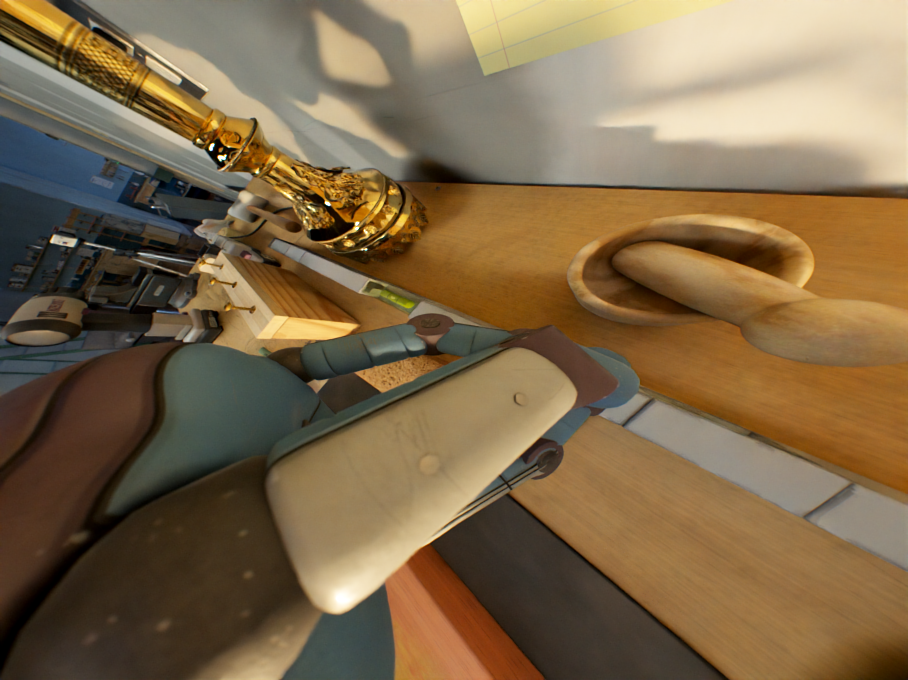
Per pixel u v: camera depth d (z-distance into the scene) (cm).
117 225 504.4
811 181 13.4
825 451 10.8
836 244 12.3
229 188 160.8
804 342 6.0
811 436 11.1
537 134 17.5
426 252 27.1
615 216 18.1
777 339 6.4
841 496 7.3
